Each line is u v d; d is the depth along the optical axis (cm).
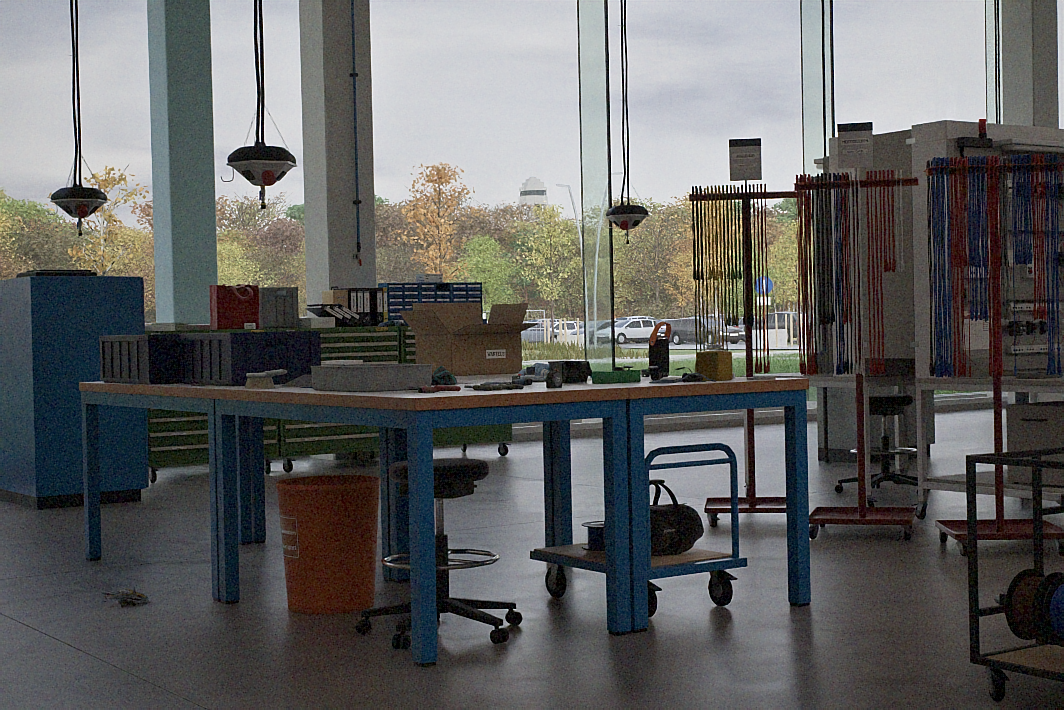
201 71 1453.3
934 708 435.7
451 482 541.2
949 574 662.3
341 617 593.1
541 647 529.0
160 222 1457.4
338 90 1321.9
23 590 676.0
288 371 663.1
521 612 594.7
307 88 1340.6
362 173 1334.4
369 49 1338.3
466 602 559.5
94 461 760.7
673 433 1553.3
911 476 980.4
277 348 661.1
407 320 739.7
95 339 1012.5
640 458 550.9
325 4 1315.2
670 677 480.0
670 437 1499.2
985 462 439.0
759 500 874.0
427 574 502.7
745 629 552.5
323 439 1221.7
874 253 865.4
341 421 542.2
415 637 504.3
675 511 599.9
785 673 482.2
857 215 789.8
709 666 494.2
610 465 545.8
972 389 812.8
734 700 449.2
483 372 732.7
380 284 1314.1
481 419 514.1
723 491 1006.9
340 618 591.1
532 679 481.3
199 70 1452.2
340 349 1233.5
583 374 597.0
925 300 836.5
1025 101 1831.6
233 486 629.1
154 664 516.9
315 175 1333.0
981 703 440.4
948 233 724.9
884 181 779.8
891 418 1197.1
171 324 1183.3
